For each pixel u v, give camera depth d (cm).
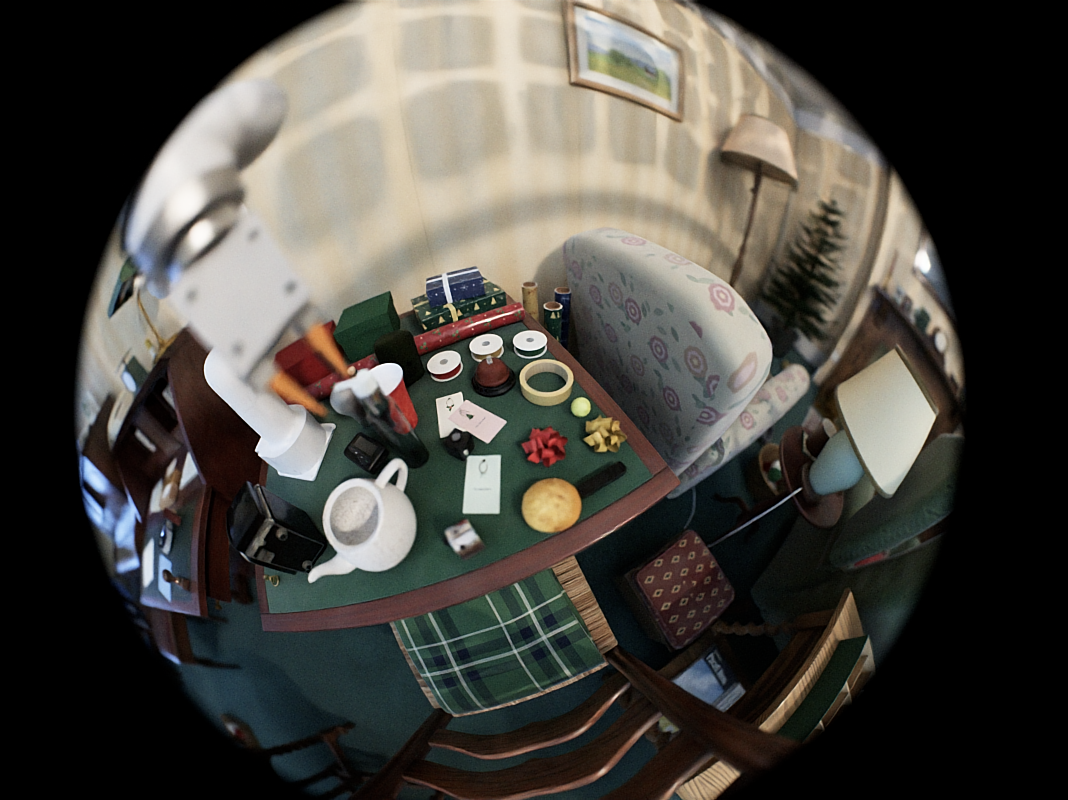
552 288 92.0
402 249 59.6
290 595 22.2
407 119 31.1
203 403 31.2
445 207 55.8
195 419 27.4
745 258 125.2
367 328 51.4
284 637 51.1
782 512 77.0
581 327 89.4
